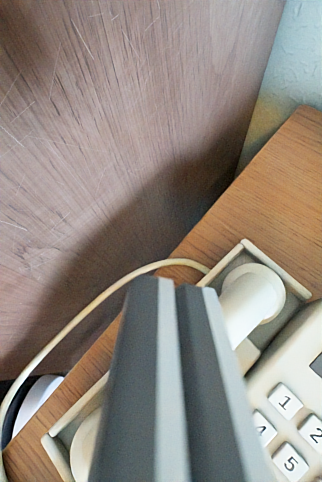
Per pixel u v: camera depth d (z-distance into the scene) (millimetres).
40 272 206
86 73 137
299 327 180
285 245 257
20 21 101
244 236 263
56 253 208
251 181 288
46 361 321
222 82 258
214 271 216
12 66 108
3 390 706
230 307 173
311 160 294
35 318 241
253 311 174
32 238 177
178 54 184
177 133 247
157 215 328
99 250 262
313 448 159
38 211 167
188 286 58
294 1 272
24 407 686
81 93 141
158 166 256
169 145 249
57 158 154
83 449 159
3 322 206
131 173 225
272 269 215
